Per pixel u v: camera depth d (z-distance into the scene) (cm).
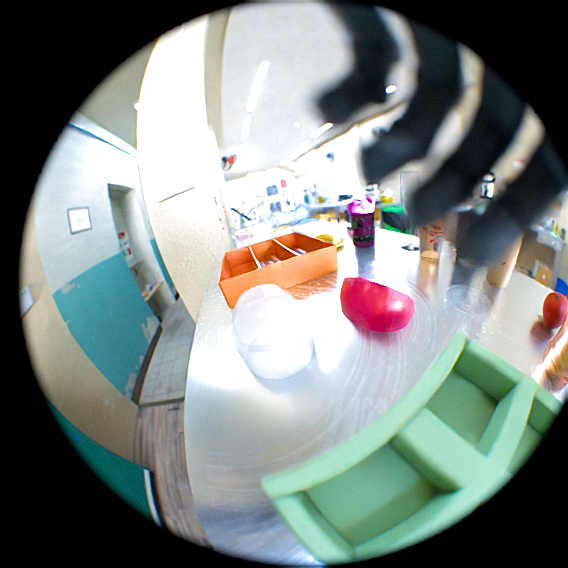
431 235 29.9
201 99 35.0
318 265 34.9
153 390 89.2
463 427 6.2
